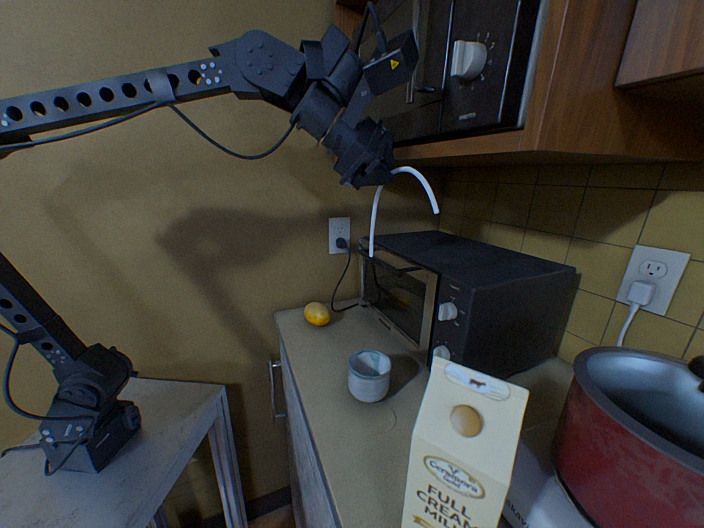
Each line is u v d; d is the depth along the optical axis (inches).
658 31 9.60
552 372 24.07
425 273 21.08
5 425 27.05
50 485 17.89
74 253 24.95
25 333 16.13
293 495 39.32
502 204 29.81
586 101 10.68
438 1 15.34
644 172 19.32
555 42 9.48
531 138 10.58
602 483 10.88
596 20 9.67
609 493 10.66
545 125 10.27
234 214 28.94
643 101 11.94
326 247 34.01
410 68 11.76
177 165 25.81
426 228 38.83
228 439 28.01
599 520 11.10
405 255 24.16
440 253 24.70
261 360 35.45
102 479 18.28
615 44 10.34
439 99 16.13
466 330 18.15
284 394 34.99
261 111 27.00
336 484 15.22
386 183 17.22
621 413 10.26
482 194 32.06
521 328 20.71
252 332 33.80
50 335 16.57
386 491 14.91
